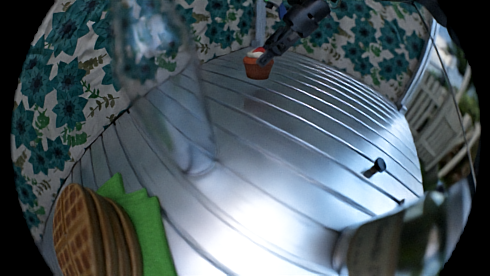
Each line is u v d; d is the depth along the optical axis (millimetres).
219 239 139
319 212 158
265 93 329
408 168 179
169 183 184
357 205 159
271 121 266
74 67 101
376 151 219
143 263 90
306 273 104
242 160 212
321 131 260
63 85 88
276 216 159
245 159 214
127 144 227
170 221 157
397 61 270
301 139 239
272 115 277
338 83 404
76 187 72
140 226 128
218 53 525
